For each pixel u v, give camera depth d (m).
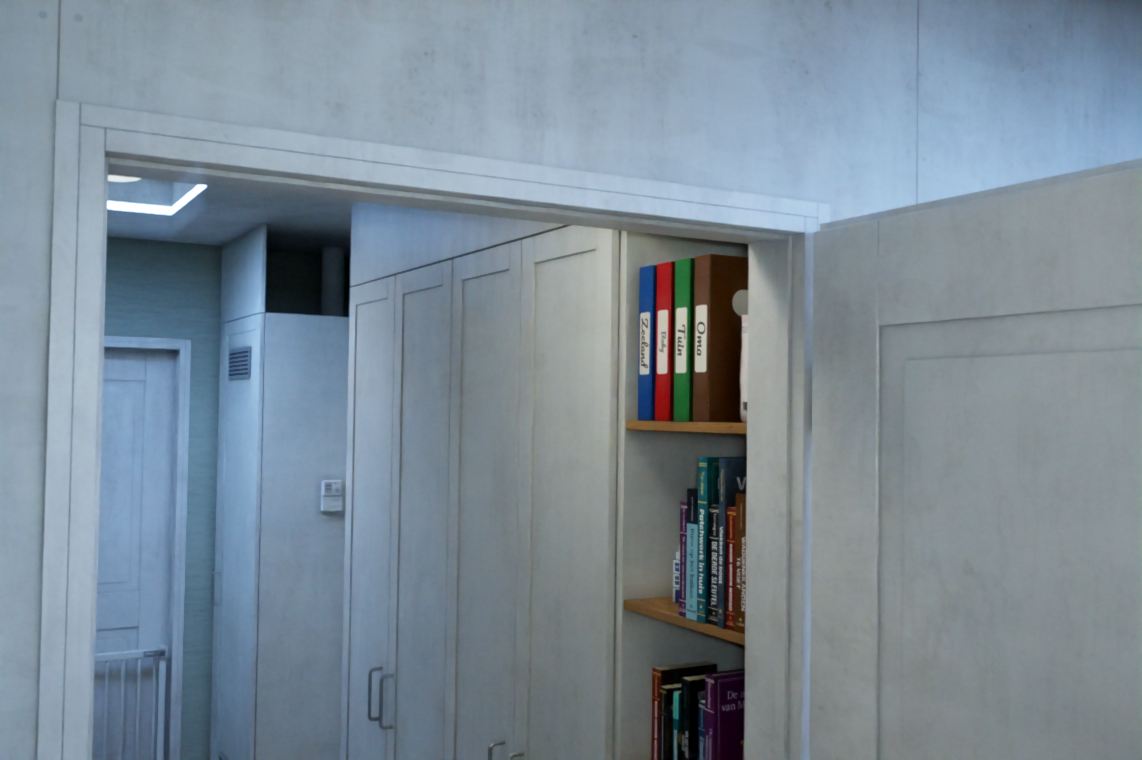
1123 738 1.155
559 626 2.320
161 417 5.183
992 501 1.305
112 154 1.180
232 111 1.233
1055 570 1.229
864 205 1.683
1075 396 1.213
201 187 3.906
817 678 1.551
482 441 2.674
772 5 1.605
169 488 5.194
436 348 2.938
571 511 2.289
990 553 1.305
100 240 1.160
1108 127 1.964
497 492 2.594
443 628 2.834
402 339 3.149
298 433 4.624
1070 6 1.921
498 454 2.595
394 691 3.121
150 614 5.143
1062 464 1.225
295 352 4.625
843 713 1.505
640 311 2.136
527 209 1.432
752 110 1.583
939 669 1.366
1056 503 1.230
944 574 1.364
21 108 1.131
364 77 1.307
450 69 1.360
